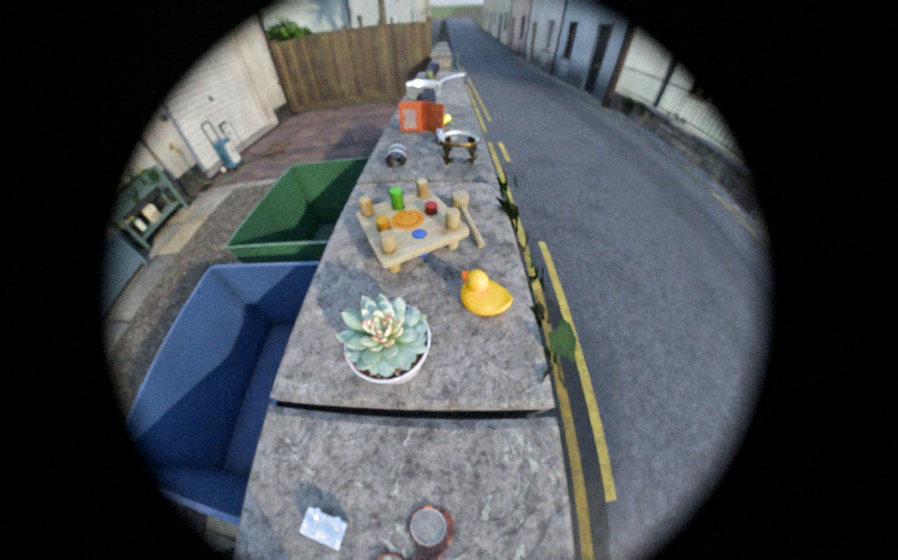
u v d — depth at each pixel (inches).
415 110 31.77
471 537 8.36
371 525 8.63
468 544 8.20
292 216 38.10
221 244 77.31
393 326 10.49
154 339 53.90
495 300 14.07
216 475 18.22
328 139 132.93
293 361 13.14
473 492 9.43
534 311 14.97
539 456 10.21
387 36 143.18
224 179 110.54
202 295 21.77
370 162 27.90
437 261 17.47
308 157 117.72
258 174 110.21
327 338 14.05
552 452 10.27
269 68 145.36
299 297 27.36
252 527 8.11
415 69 163.86
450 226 16.15
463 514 8.92
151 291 64.91
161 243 80.81
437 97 48.80
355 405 12.03
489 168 26.14
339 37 141.13
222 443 22.62
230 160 111.44
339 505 9.06
